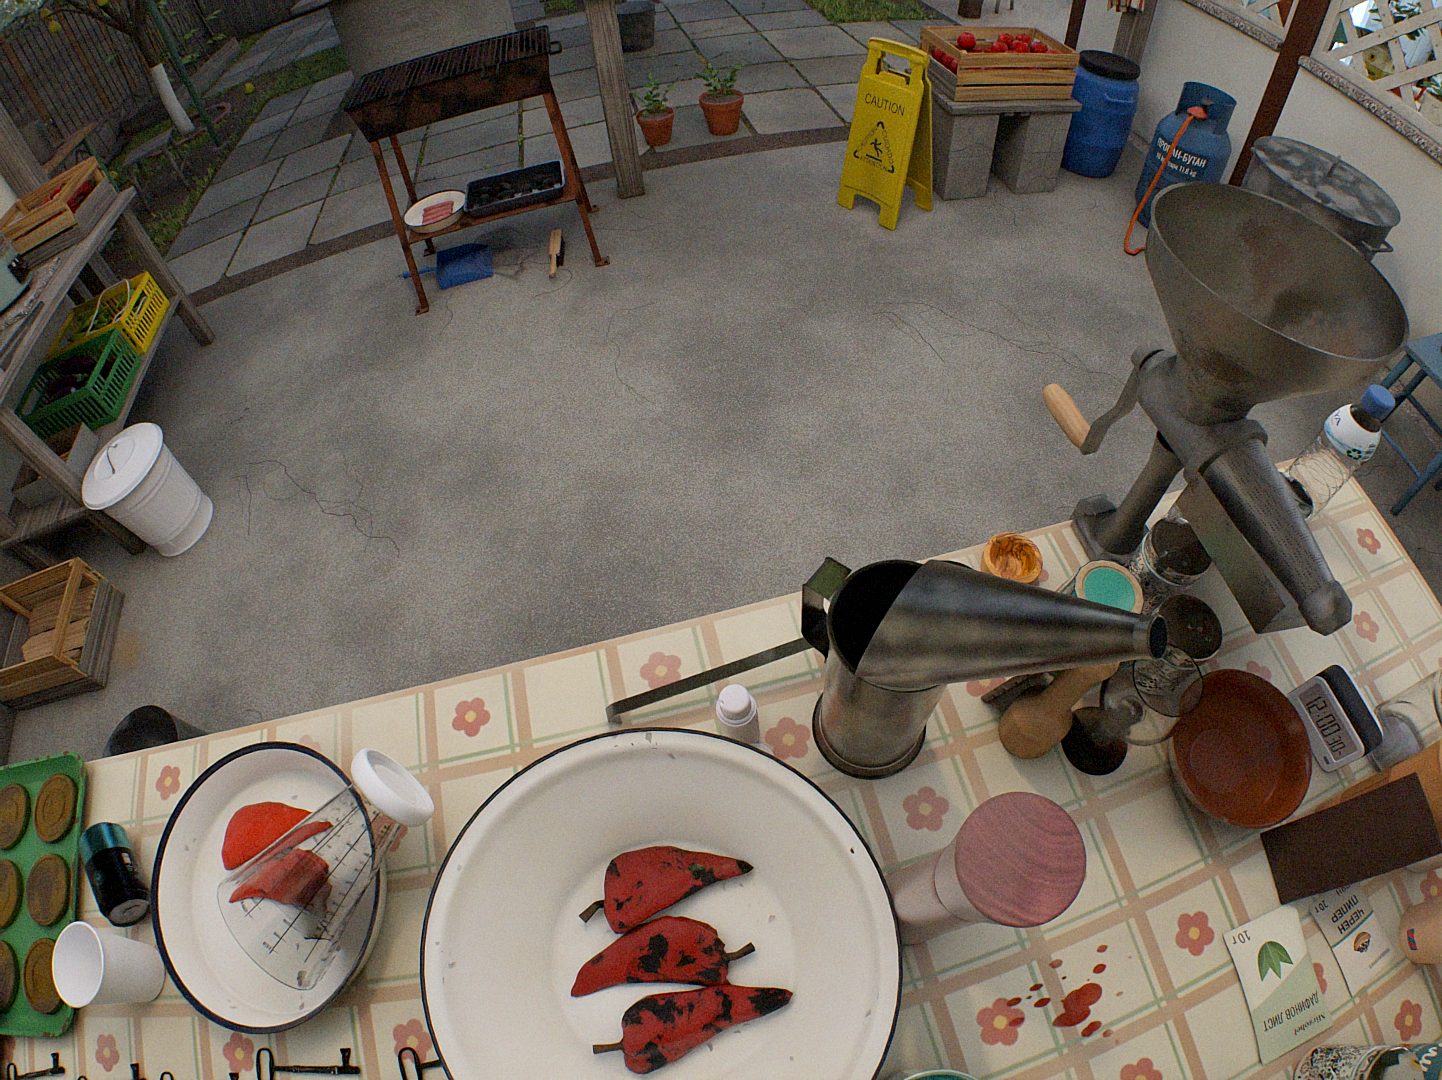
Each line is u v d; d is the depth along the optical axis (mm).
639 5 3457
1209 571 678
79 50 3441
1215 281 485
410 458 1838
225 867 517
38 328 1289
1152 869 524
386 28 2998
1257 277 472
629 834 548
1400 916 467
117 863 489
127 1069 419
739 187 2528
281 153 3240
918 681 392
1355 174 1481
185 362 2200
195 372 2157
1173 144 1976
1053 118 2211
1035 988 481
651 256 2288
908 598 389
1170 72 2485
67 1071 404
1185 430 509
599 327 2090
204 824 548
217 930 502
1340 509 715
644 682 639
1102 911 510
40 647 1415
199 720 1425
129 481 1438
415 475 1804
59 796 554
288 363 2121
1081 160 2530
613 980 492
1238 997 456
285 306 2319
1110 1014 464
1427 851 383
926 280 2169
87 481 1447
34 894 491
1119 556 678
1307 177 1436
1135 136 2855
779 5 3990
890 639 389
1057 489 1703
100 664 1465
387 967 499
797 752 599
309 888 433
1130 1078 434
